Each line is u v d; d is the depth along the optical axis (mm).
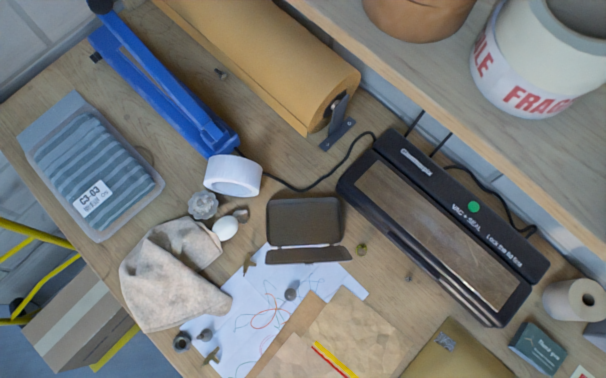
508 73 310
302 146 835
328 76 686
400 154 740
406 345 711
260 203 795
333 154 829
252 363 703
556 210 325
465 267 674
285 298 732
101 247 768
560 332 716
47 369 1513
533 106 323
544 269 673
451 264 676
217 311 728
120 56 839
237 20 732
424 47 366
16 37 832
